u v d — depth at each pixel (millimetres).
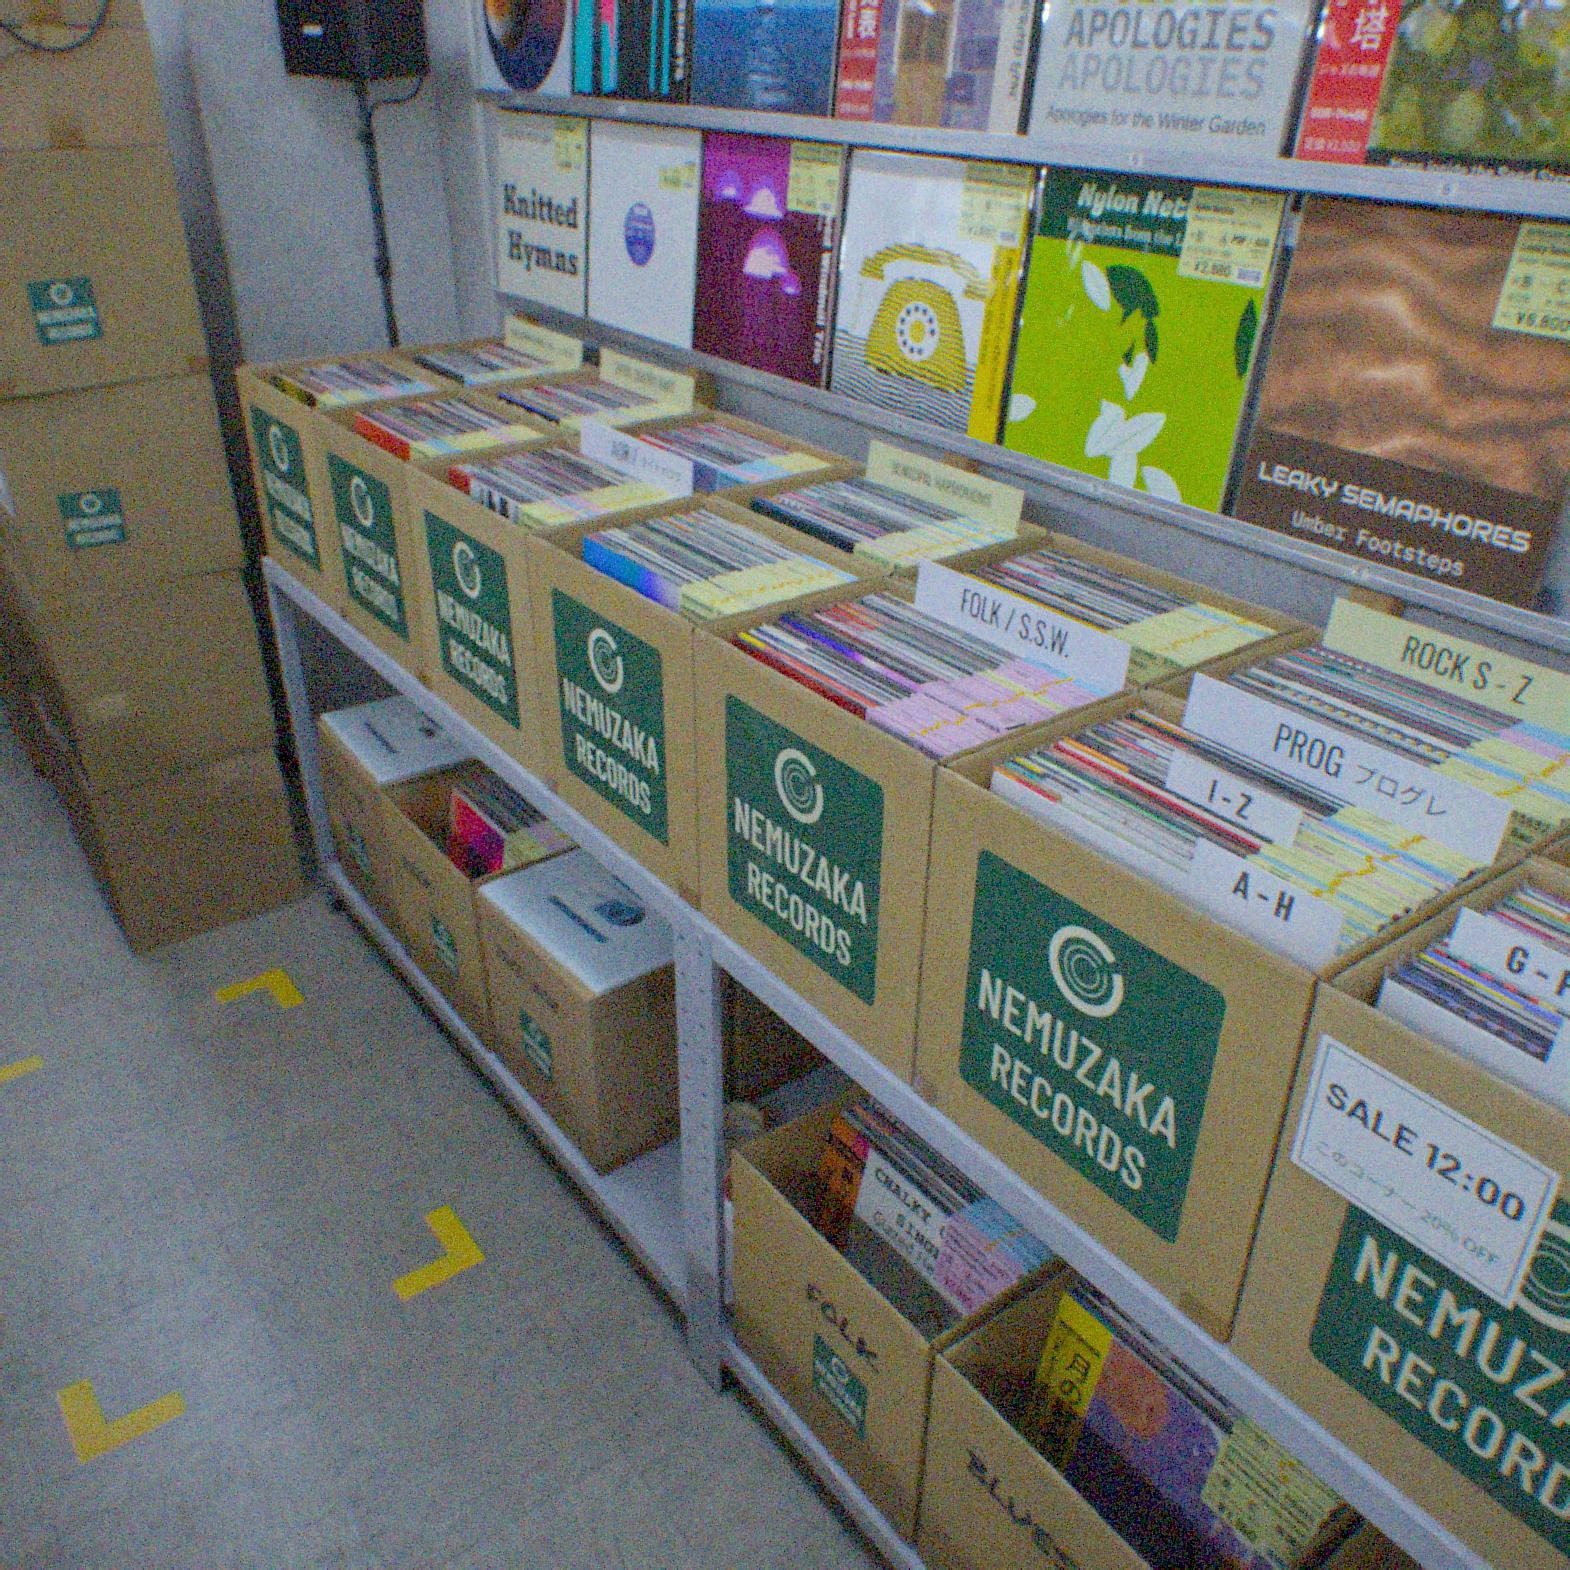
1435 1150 799
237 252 2579
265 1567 1614
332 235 2668
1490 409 1186
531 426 1993
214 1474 1717
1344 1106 844
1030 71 1534
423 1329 1909
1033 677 1250
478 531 1661
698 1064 1570
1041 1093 1088
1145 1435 1375
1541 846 984
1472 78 1115
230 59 2446
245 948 2687
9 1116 2272
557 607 1543
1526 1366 795
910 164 1671
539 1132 2121
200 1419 1784
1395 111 1169
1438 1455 866
